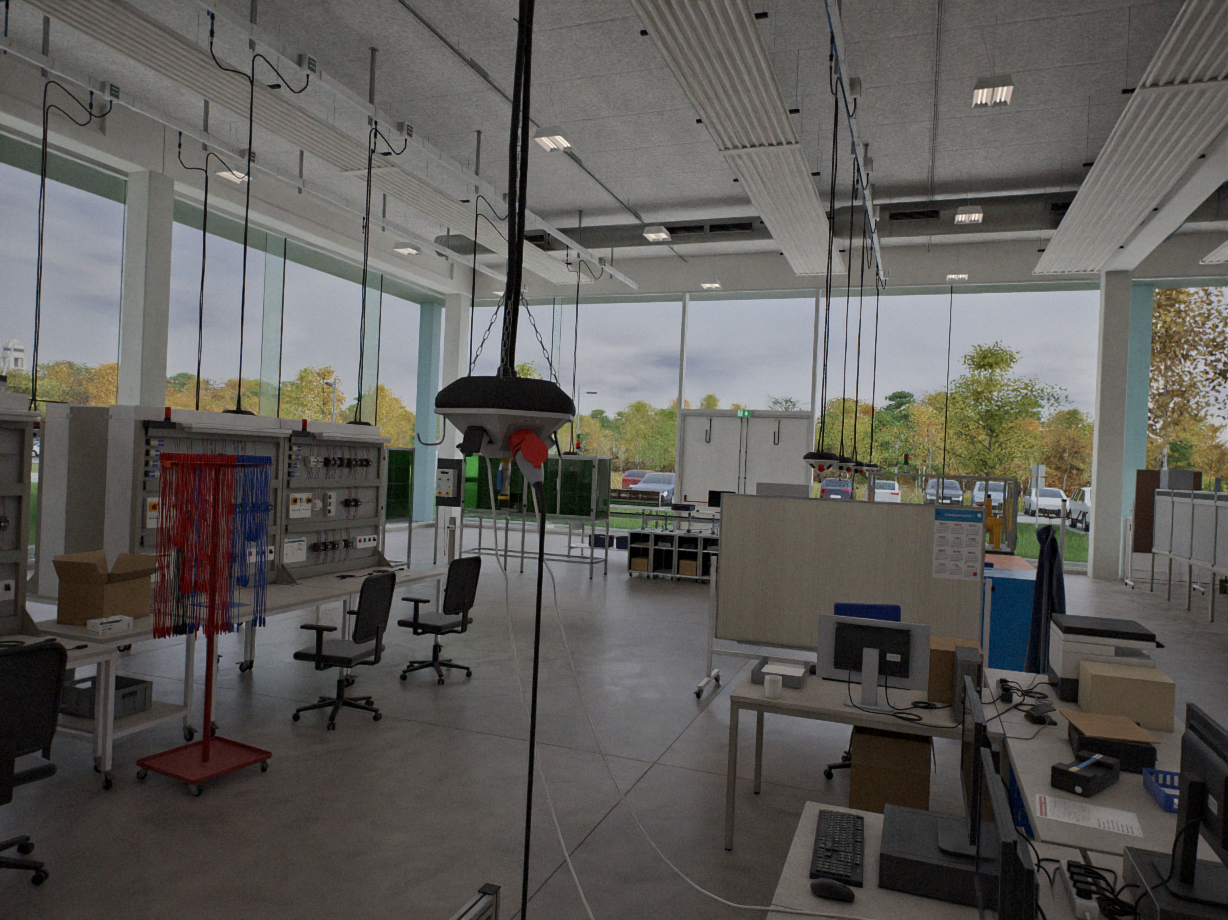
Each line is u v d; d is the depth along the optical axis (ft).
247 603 19.004
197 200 45.640
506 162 44.972
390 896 11.347
